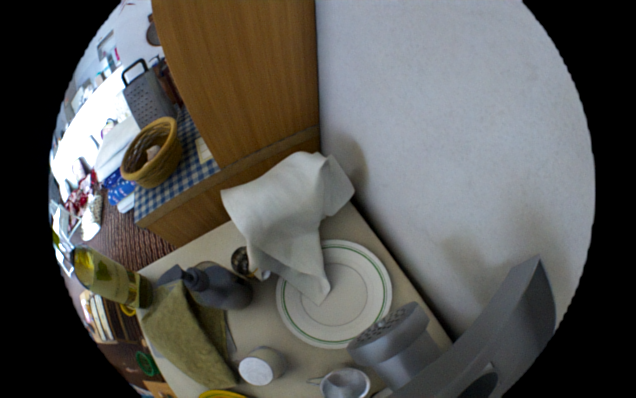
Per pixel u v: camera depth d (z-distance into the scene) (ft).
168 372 0.656
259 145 1.250
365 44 0.648
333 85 1.007
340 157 1.374
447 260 0.798
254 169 1.380
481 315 0.249
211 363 0.717
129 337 2.350
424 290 1.097
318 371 0.814
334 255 1.152
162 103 1.275
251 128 1.120
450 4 0.278
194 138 1.387
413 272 1.145
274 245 0.988
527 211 0.358
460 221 0.649
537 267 0.212
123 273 0.743
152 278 1.050
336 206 1.067
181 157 1.289
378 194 1.147
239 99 0.938
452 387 0.176
